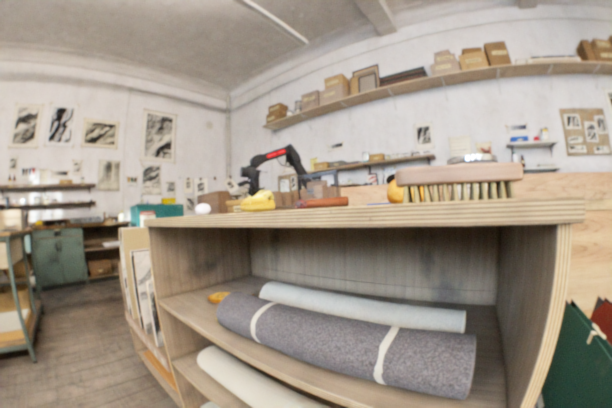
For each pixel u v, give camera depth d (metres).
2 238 0.755
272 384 0.562
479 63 2.186
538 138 1.970
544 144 1.992
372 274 0.751
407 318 0.430
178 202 4.571
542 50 1.799
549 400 0.267
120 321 1.731
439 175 0.265
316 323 0.406
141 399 0.867
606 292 0.334
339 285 0.826
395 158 3.039
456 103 2.691
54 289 2.240
